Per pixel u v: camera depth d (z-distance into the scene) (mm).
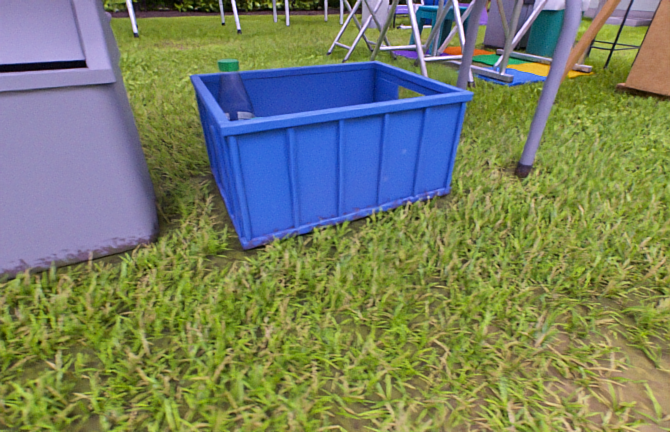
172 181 694
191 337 390
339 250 501
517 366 362
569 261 521
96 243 491
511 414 319
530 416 331
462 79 832
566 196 629
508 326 418
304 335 388
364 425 321
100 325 409
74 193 445
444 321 398
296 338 399
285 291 444
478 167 752
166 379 339
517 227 574
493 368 372
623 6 4104
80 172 436
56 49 383
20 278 470
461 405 336
